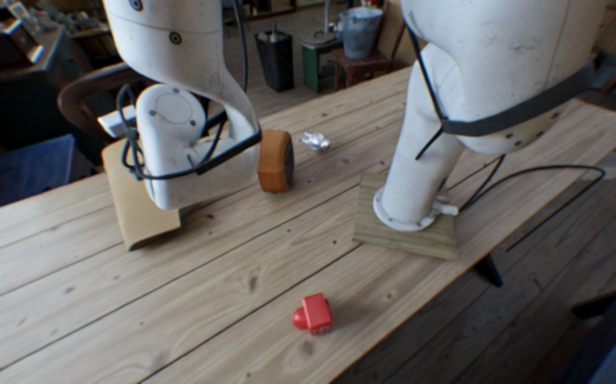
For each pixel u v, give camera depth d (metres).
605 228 1.283
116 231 0.511
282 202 0.542
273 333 0.365
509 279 1.128
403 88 0.891
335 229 0.486
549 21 0.147
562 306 1.039
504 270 1.158
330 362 0.337
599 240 1.238
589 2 0.144
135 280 0.434
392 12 2.044
